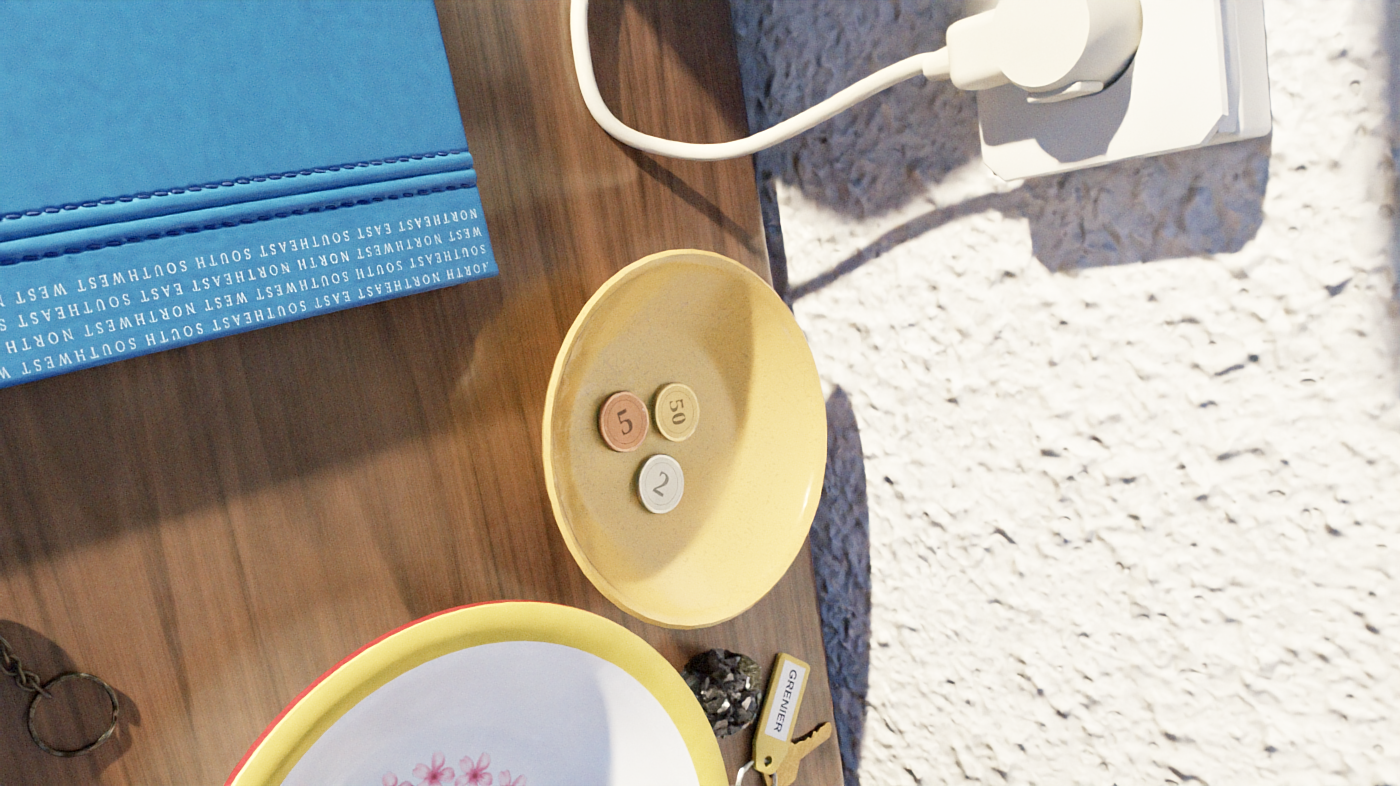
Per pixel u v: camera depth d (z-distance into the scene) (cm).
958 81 34.4
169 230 30.4
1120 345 39.5
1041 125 35.1
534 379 41.1
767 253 48.8
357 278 34.3
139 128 29.7
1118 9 31.1
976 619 48.1
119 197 29.6
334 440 36.1
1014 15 32.0
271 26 31.9
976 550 47.0
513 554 41.0
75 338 29.1
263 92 31.9
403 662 33.1
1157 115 32.2
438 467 38.7
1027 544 45.0
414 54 35.0
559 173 41.2
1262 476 36.9
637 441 43.4
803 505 47.0
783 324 45.4
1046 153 35.3
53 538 30.7
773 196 50.1
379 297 34.8
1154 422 39.4
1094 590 43.2
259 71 31.8
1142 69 32.2
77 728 31.5
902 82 43.3
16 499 30.0
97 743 31.6
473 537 39.8
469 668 36.0
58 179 28.5
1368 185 32.0
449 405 38.8
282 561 35.2
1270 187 34.1
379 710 34.2
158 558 32.7
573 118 41.4
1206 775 41.6
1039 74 32.0
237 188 31.5
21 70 27.7
